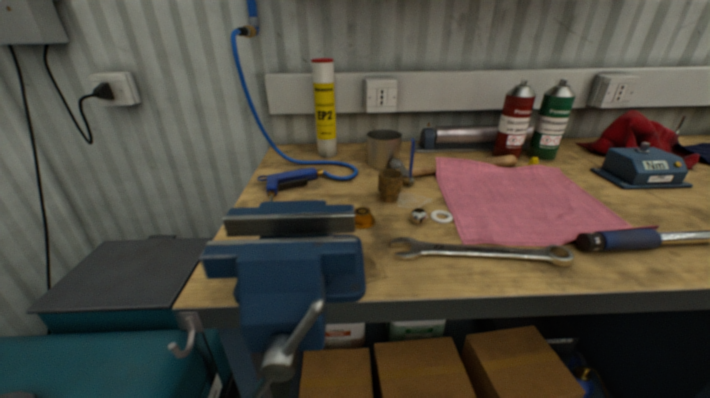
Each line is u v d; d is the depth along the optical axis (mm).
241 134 911
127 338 639
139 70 816
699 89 842
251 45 792
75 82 822
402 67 838
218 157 936
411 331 996
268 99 811
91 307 692
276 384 1158
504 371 809
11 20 680
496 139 789
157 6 749
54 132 886
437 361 867
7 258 812
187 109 870
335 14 765
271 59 816
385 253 466
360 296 382
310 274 270
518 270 431
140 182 967
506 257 447
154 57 797
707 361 709
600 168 717
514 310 405
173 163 942
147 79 822
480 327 1149
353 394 819
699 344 724
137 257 843
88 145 903
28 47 781
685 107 923
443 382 815
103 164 933
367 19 779
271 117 890
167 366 593
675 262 442
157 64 805
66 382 558
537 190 637
